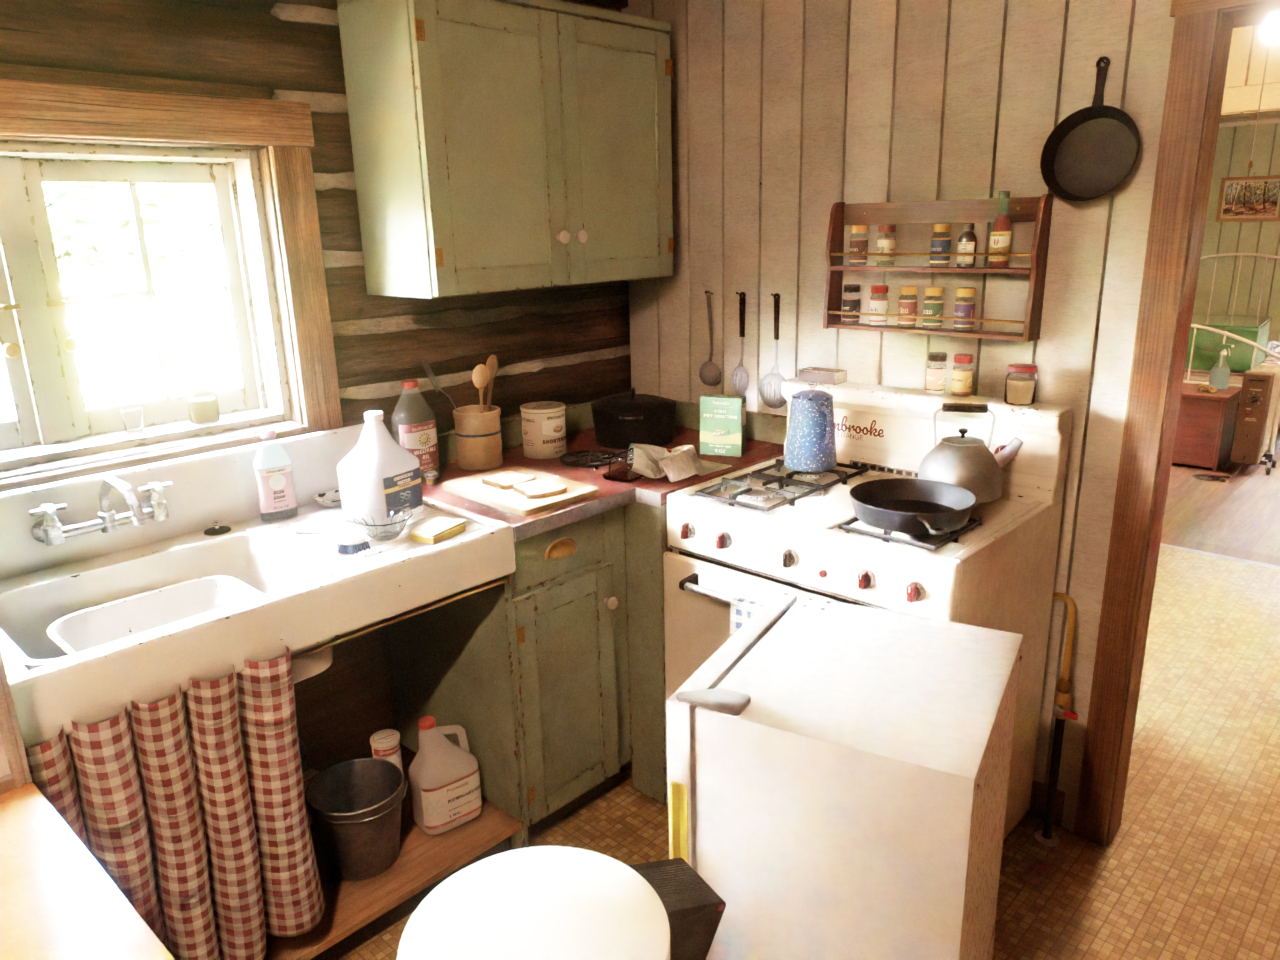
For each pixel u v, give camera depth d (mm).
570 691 2338
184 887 1626
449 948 1135
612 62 2440
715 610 2223
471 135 2162
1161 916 2089
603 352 3087
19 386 1977
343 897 2064
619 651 2472
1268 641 3394
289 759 1717
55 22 1801
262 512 2134
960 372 2224
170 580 1986
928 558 1818
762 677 1459
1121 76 1941
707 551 2226
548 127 2313
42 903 1090
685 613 2297
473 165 2180
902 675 1452
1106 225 2023
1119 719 2224
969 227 2186
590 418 3007
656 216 2663
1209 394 5528
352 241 2348
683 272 2880
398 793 2122
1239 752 2709
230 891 1703
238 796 1650
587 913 1184
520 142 2268
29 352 1962
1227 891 2160
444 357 2603
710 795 1401
